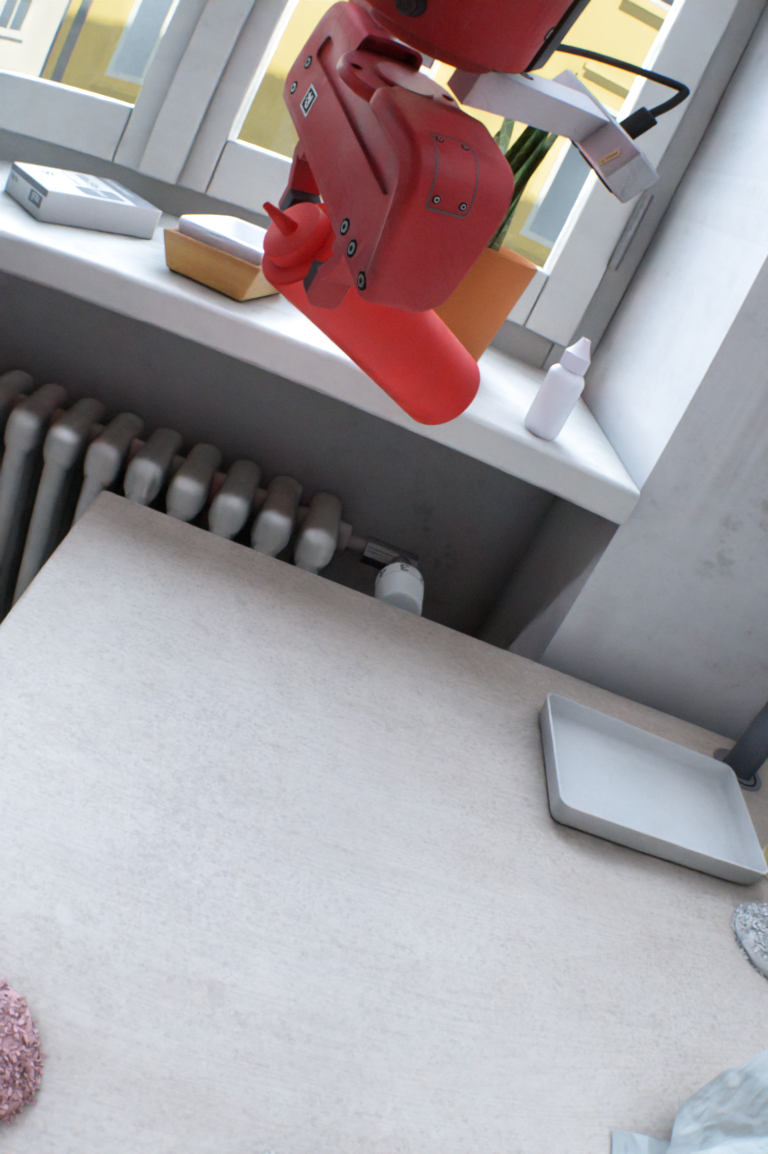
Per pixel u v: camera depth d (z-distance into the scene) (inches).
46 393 32.50
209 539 28.54
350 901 18.20
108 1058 12.64
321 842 19.38
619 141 14.80
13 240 24.62
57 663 20.44
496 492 37.54
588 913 20.83
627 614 31.16
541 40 12.39
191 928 15.83
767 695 32.77
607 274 37.24
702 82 32.47
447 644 29.39
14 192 28.58
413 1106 14.22
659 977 19.68
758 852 24.93
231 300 27.14
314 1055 14.45
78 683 20.21
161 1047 13.29
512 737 26.30
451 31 11.64
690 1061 17.47
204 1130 12.22
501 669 29.51
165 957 14.99
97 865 16.08
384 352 18.65
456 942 18.36
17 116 33.12
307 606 27.67
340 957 16.76
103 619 22.67
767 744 29.20
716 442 27.89
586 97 15.42
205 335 26.17
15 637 20.47
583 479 28.08
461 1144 13.79
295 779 20.81
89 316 34.18
